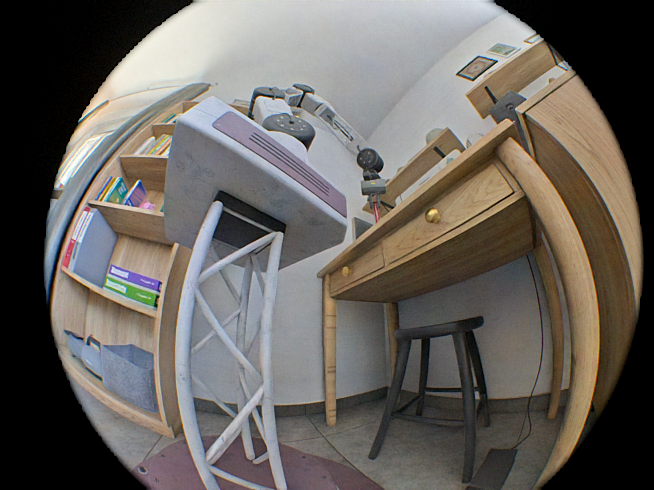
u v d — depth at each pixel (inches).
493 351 17.50
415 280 21.68
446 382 22.81
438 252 13.98
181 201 7.07
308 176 8.90
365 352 36.16
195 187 6.49
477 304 22.43
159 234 17.86
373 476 7.82
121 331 10.18
